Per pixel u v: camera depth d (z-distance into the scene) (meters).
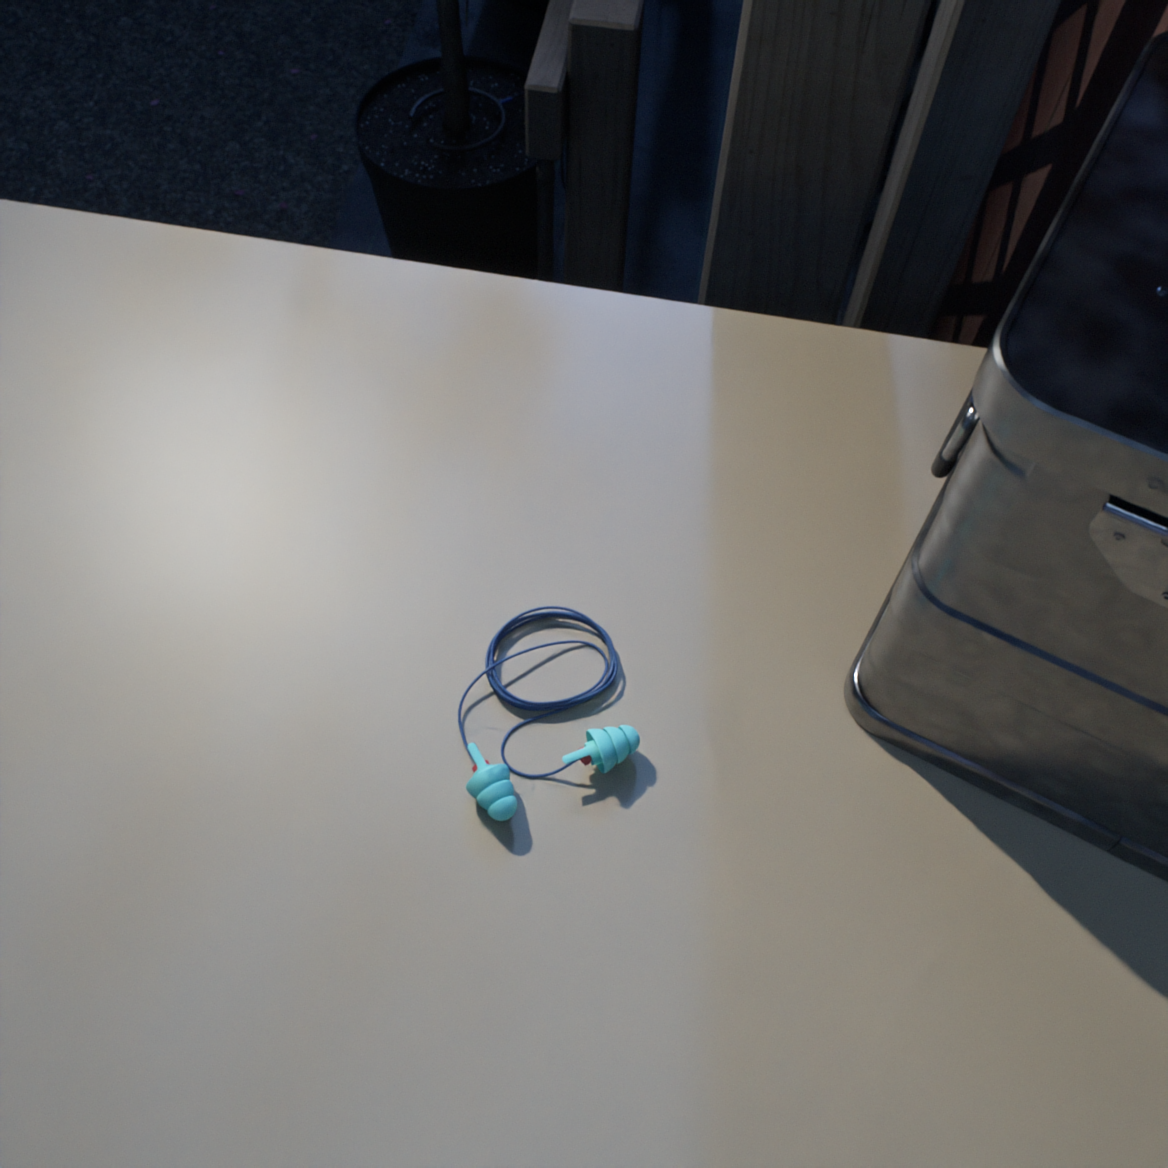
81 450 0.909
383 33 2.456
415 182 1.796
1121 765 0.675
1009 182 1.398
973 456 0.573
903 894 0.734
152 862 0.739
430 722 0.792
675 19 2.490
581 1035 0.688
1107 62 1.101
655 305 0.998
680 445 0.919
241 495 0.888
